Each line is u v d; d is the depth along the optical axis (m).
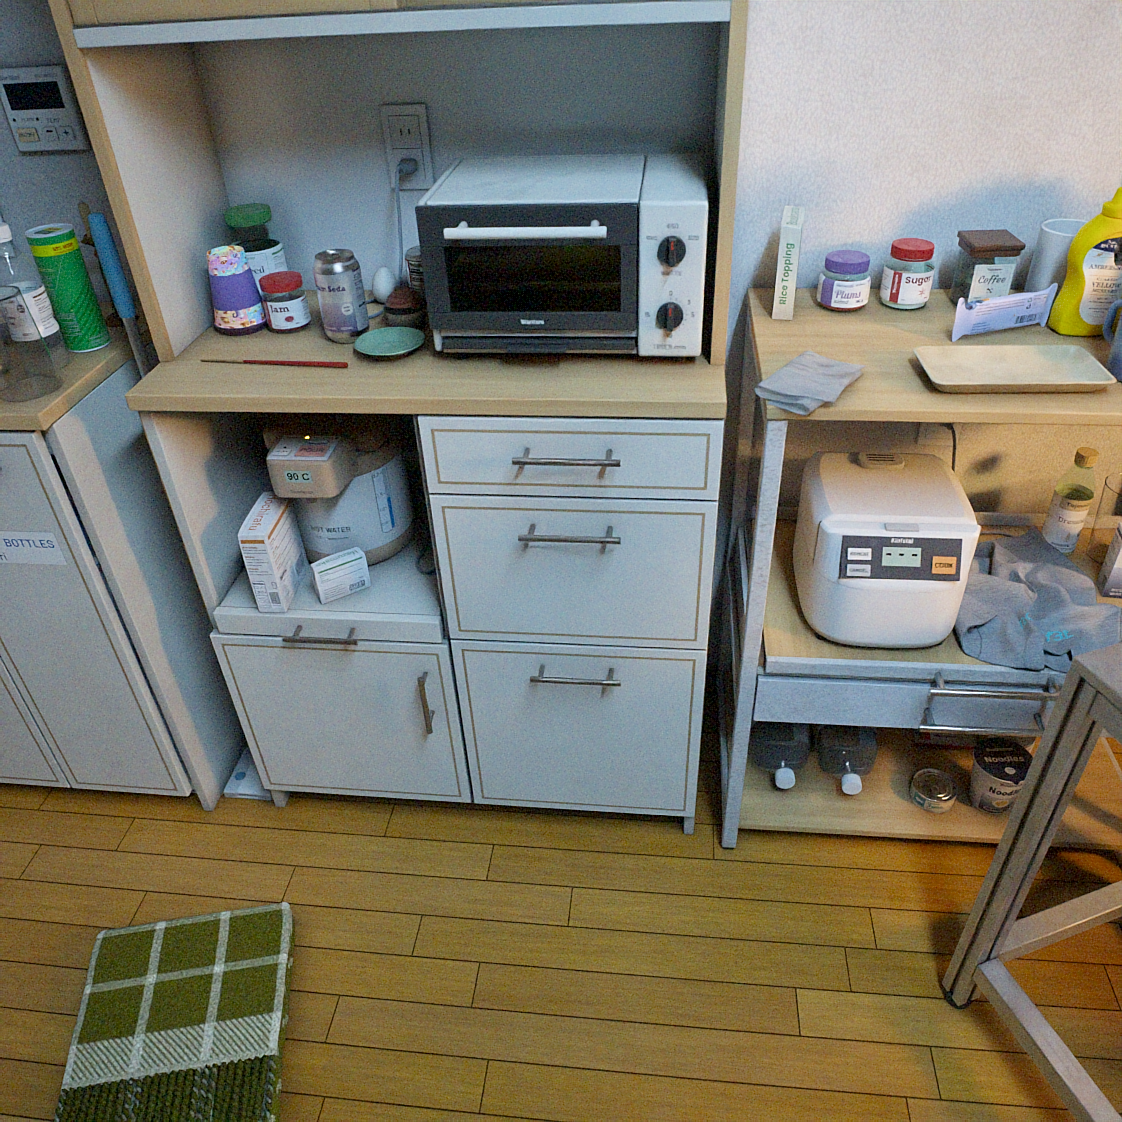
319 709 1.536
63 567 1.378
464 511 1.260
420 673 1.458
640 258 1.119
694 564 1.270
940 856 1.594
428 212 1.113
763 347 1.246
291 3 1.011
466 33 1.263
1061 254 1.249
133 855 1.665
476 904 1.557
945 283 1.411
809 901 1.534
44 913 1.572
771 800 1.617
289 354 1.295
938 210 1.348
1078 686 0.993
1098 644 1.343
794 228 1.247
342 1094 1.311
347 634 1.427
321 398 1.179
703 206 1.073
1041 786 1.088
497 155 1.356
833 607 1.322
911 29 1.215
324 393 1.184
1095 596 1.421
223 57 1.315
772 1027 1.365
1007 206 1.334
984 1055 1.316
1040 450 1.559
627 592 1.313
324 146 1.375
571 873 1.599
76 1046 1.331
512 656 1.413
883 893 1.540
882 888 1.548
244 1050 1.320
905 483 1.358
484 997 1.422
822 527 1.286
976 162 1.303
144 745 1.613
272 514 1.380
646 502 1.218
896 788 1.627
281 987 1.398
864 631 1.327
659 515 1.228
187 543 1.377
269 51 1.304
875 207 1.356
